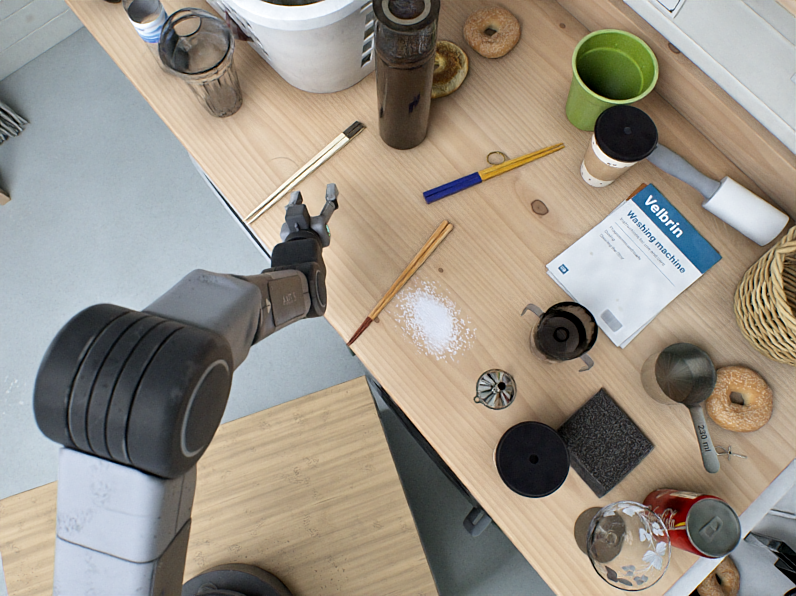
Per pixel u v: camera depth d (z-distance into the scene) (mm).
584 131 847
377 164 833
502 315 775
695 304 779
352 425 825
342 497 799
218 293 365
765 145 768
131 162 1853
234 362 368
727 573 893
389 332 769
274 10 616
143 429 267
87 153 1862
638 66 777
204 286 369
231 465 811
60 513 301
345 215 813
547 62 878
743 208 764
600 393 736
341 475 807
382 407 1651
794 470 741
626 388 750
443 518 1573
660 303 773
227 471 808
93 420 270
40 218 1803
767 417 715
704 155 837
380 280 788
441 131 847
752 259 796
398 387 751
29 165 1851
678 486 718
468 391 749
